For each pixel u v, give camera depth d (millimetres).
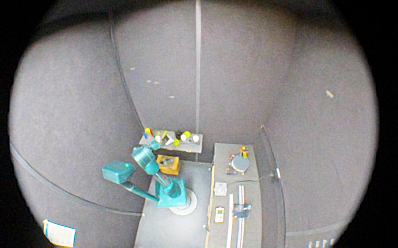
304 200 327
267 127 1032
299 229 227
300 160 489
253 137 1285
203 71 827
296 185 456
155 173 598
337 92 201
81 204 370
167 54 754
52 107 255
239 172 1082
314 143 387
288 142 660
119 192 876
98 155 671
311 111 430
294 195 437
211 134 1343
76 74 395
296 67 528
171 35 642
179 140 1298
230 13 473
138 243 858
